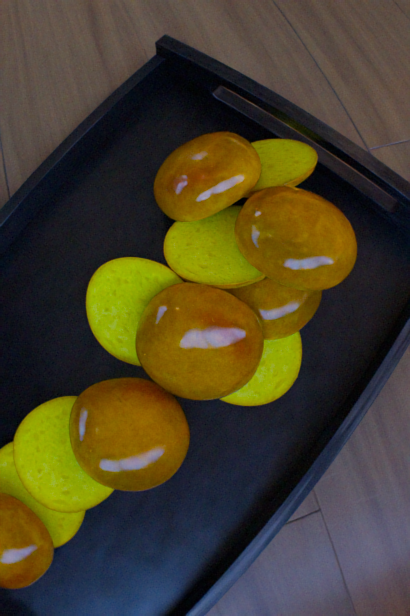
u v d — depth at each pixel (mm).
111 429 350
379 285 439
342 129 491
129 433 352
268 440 406
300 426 409
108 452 345
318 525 398
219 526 388
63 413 392
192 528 387
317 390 416
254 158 384
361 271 442
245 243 349
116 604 368
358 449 414
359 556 389
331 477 408
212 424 409
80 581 373
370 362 423
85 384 416
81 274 439
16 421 407
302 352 424
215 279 358
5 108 497
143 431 356
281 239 334
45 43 522
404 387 427
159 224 451
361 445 415
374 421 420
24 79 508
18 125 491
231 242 385
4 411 409
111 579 374
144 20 529
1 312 430
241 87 425
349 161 416
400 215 430
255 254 344
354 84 508
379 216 455
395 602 376
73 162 452
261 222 342
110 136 474
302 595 381
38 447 378
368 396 379
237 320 344
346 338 427
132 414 359
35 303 432
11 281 437
